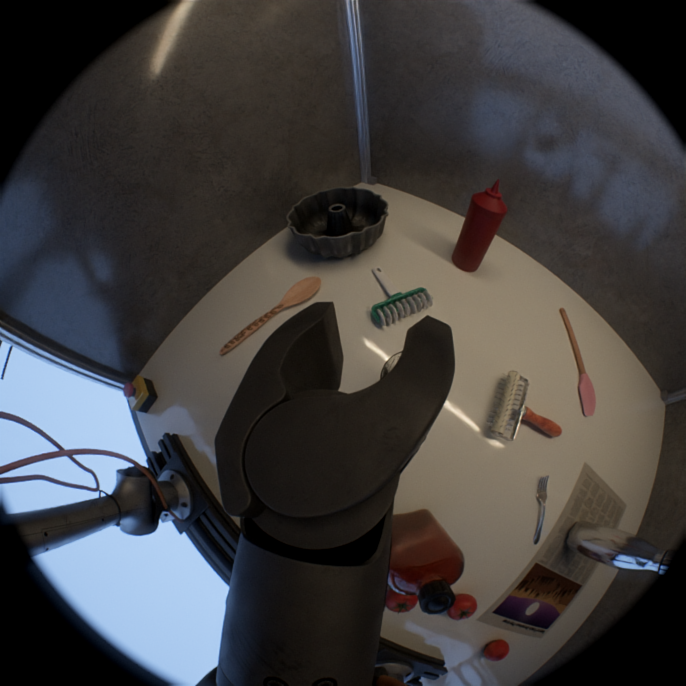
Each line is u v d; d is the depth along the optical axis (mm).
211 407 390
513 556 210
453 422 343
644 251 176
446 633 147
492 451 311
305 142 432
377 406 71
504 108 225
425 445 333
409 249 518
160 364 447
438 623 165
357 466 57
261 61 179
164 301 423
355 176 659
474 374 374
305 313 124
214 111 220
